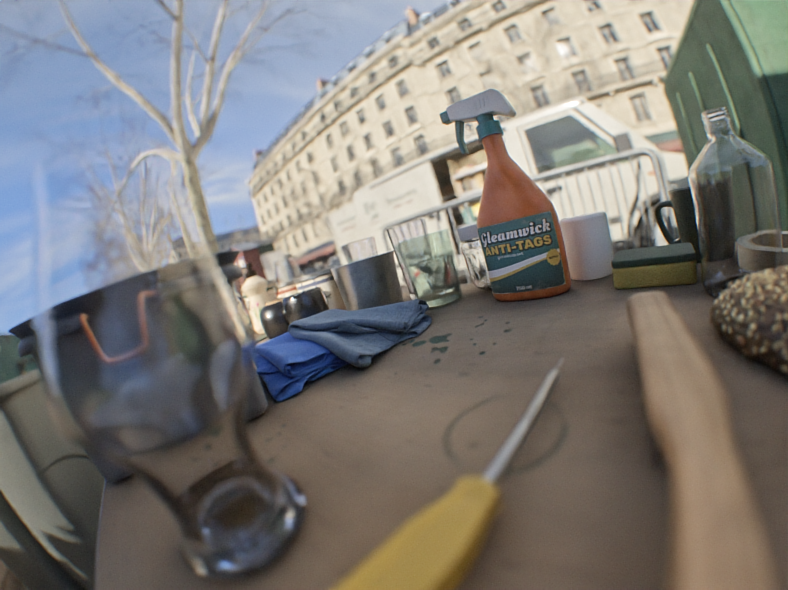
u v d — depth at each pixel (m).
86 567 0.234
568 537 0.068
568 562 0.059
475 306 0.388
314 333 0.329
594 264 0.330
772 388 0.068
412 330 0.346
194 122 6.556
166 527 0.098
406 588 0.054
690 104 0.791
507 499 0.095
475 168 3.394
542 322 0.262
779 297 0.076
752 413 0.066
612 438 0.102
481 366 0.217
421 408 0.184
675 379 0.075
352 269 0.483
